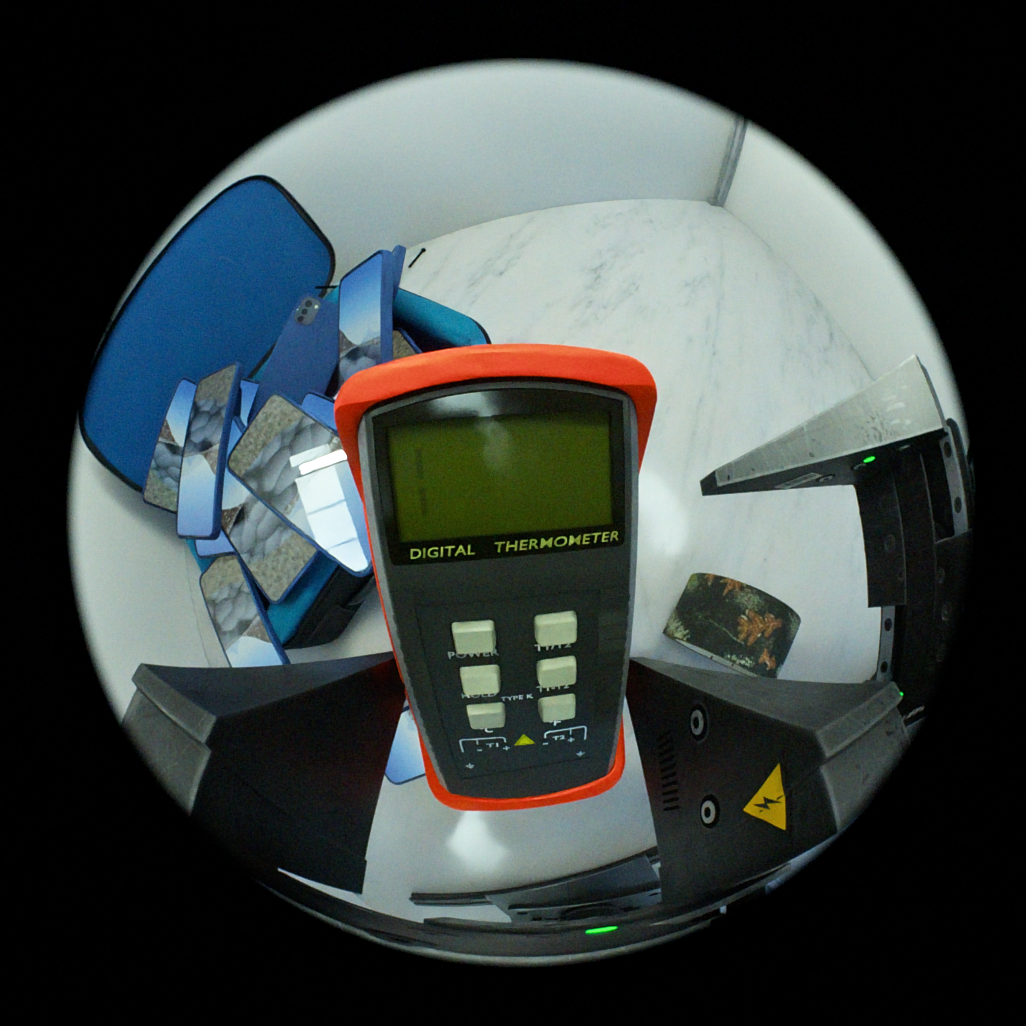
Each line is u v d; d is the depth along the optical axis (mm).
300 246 256
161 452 228
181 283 160
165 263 119
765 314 378
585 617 84
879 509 89
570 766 97
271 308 275
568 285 393
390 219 362
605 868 227
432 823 269
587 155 333
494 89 168
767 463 82
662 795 64
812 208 237
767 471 82
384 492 72
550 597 81
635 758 279
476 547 77
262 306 265
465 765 93
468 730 89
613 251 407
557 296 389
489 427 74
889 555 82
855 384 351
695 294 386
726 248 412
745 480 87
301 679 56
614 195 432
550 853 255
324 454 219
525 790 98
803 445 75
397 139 224
